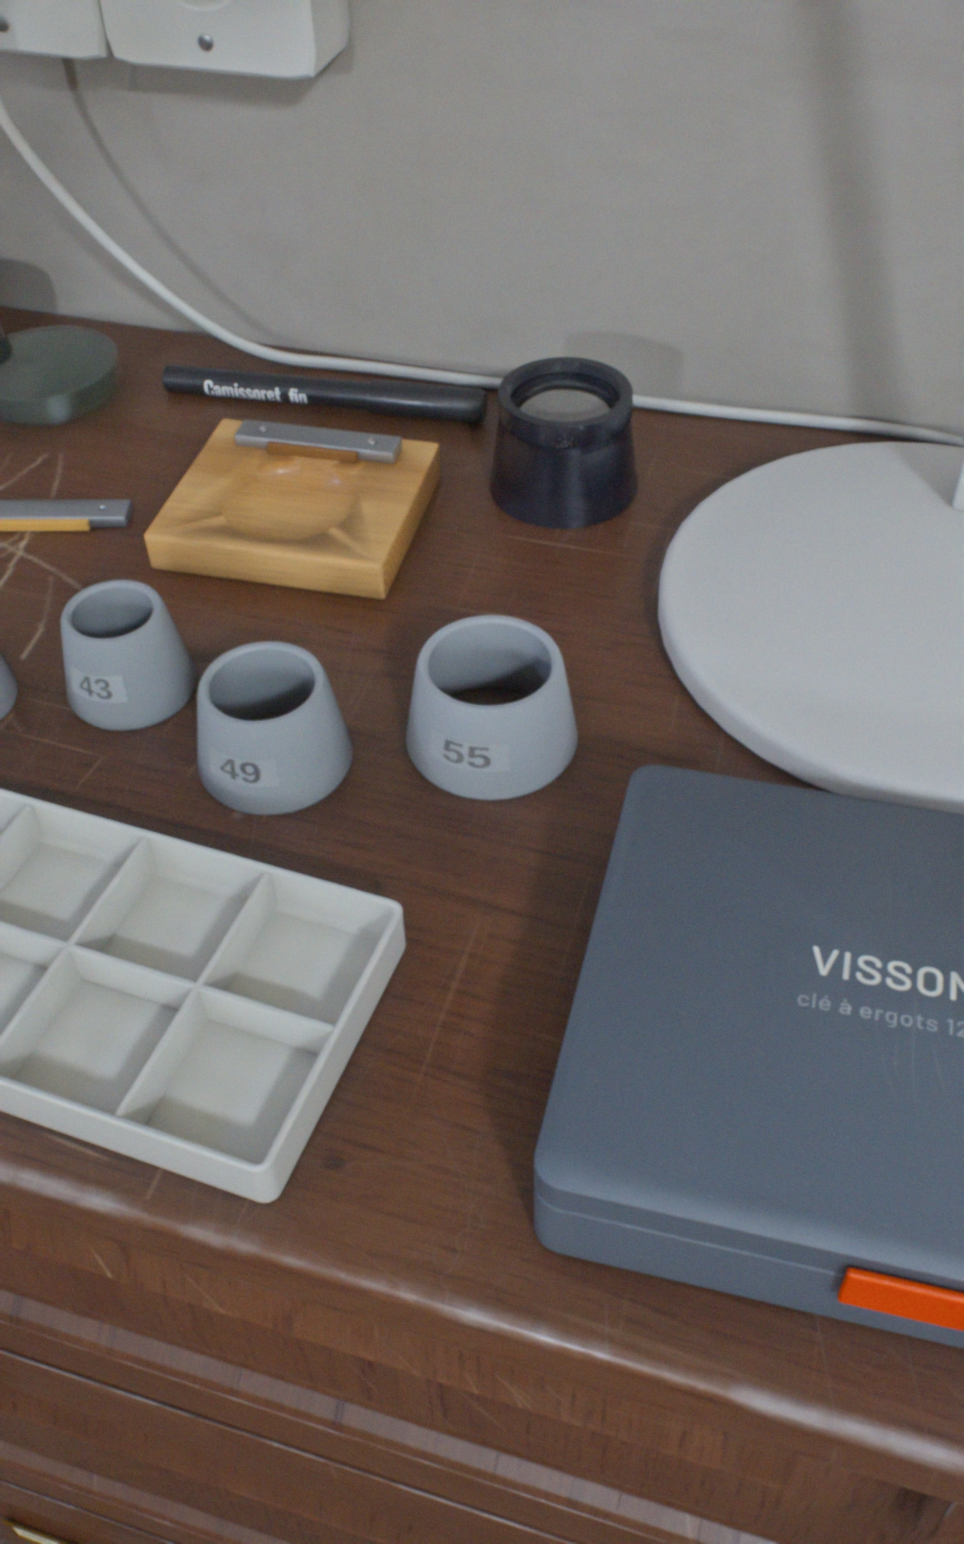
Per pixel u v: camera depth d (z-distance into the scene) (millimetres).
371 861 411
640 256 550
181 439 573
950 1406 299
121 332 638
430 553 515
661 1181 299
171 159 583
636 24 491
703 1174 300
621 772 434
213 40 504
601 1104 312
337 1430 459
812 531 487
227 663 426
